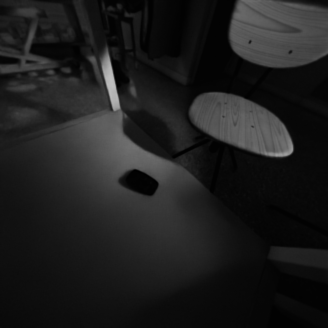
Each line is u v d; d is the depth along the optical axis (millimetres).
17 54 1107
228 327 262
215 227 378
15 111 923
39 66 1272
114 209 371
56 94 1120
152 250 324
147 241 334
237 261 333
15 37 1343
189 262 319
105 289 272
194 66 1459
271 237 624
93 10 378
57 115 956
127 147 523
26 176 396
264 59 474
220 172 829
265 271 328
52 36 1683
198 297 283
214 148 644
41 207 350
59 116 953
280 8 388
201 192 442
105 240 324
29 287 259
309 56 423
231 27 442
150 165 483
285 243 615
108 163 464
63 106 1031
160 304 269
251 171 870
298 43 417
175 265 312
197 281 299
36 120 896
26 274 270
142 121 1048
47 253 294
